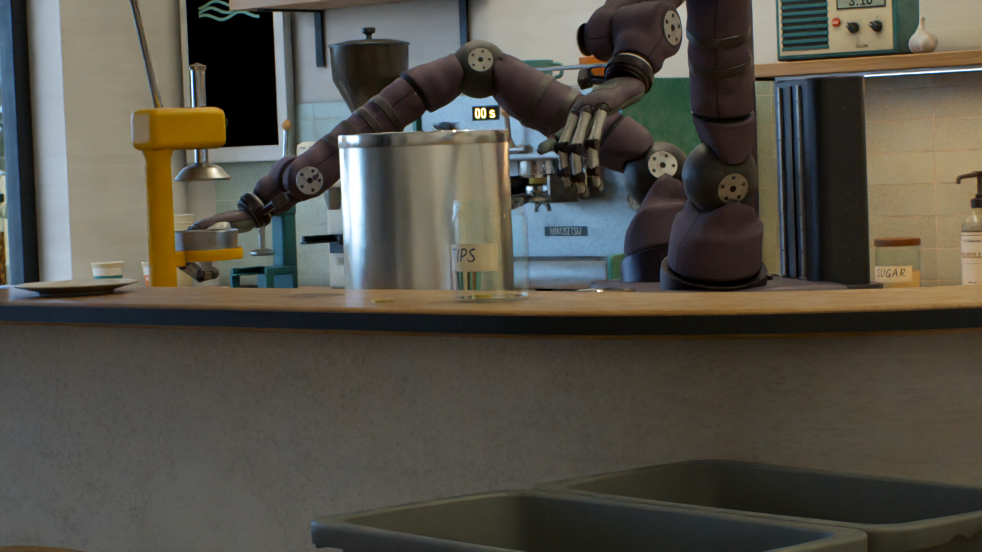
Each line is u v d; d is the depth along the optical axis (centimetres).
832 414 275.6
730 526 233.0
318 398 317.6
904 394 274.5
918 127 510.3
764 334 260.7
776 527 228.0
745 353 277.8
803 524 226.6
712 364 279.3
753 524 230.5
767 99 534.8
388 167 352.9
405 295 310.2
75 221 633.9
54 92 633.1
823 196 393.1
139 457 341.7
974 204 474.2
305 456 319.8
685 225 382.6
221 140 388.0
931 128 508.3
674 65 551.8
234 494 329.3
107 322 319.2
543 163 526.5
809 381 275.9
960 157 504.2
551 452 292.1
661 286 386.7
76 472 351.0
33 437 357.0
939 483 250.0
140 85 649.8
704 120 374.5
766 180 536.3
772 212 535.8
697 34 367.1
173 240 382.4
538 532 253.4
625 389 284.8
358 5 611.1
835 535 219.6
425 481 306.0
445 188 352.5
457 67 418.7
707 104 372.0
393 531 232.0
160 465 338.9
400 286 353.4
